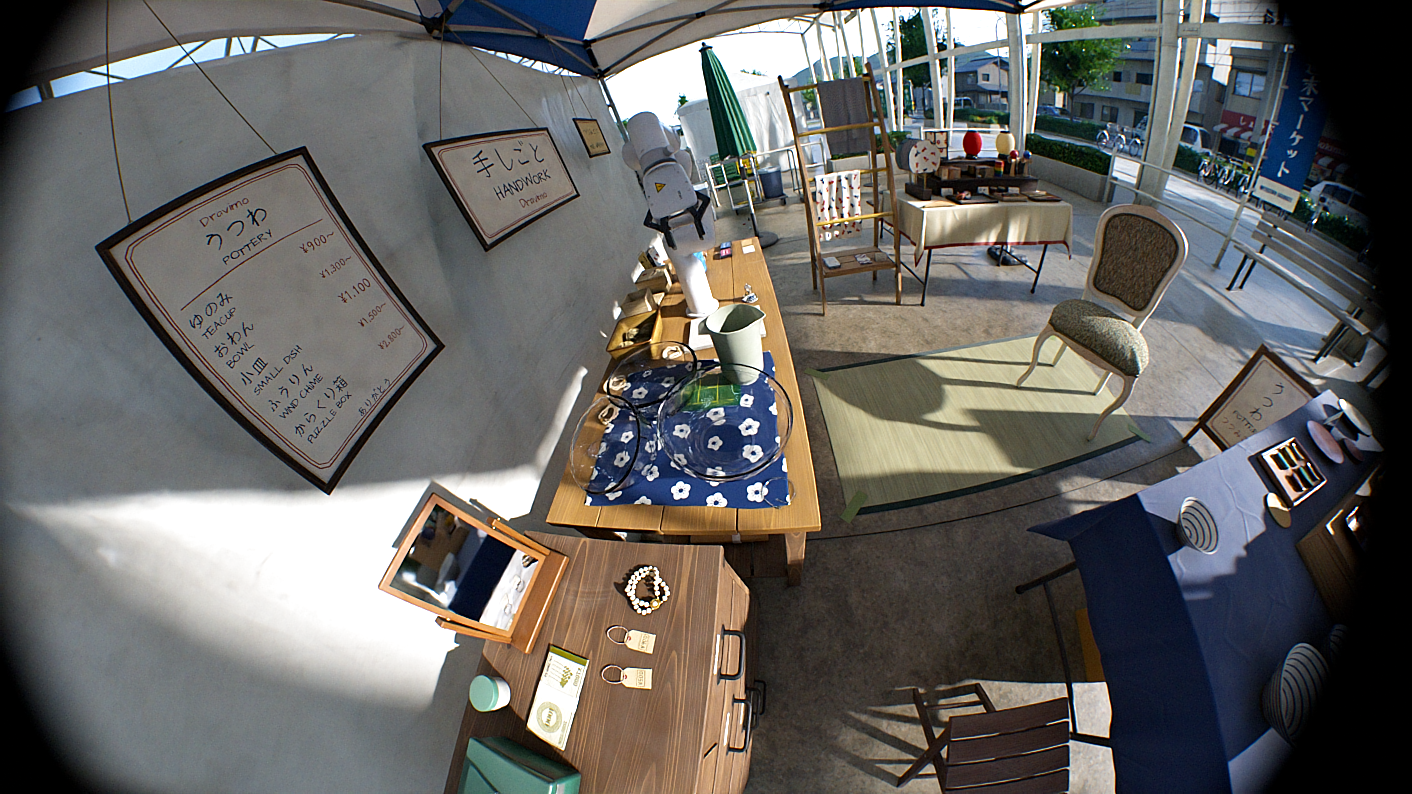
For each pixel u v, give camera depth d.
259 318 0.212
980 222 1.176
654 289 1.320
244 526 0.180
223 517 0.154
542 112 0.962
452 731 0.348
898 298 1.776
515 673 0.367
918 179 1.493
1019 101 2.436
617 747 0.262
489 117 0.723
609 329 1.352
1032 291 1.366
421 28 0.388
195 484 0.129
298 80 0.191
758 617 0.844
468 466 0.621
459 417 0.630
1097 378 0.816
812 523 0.470
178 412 0.124
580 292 1.153
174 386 0.120
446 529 0.358
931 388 1.291
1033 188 1.064
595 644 0.383
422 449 0.519
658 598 0.413
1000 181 1.141
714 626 0.360
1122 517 0.227
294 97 0.201
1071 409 0.832
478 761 0.213
